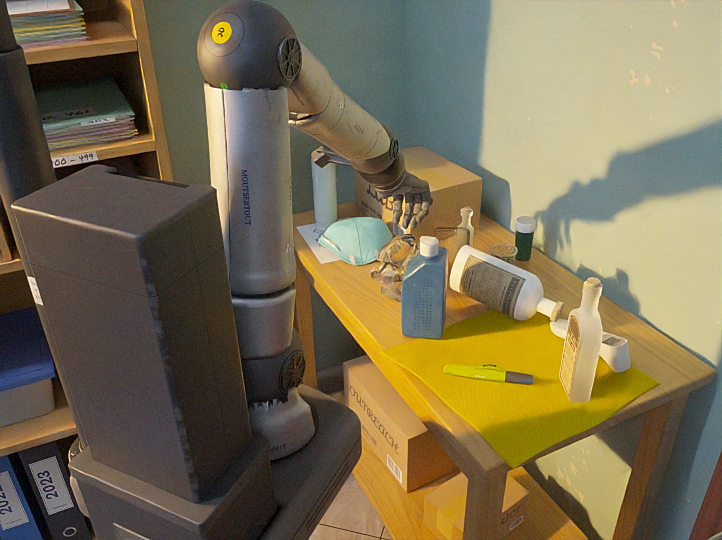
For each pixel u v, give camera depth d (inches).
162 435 22.74
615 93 42.93
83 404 24.16
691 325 41.78
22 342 54.31
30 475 54.67
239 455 25.93
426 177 54.78
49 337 27.26
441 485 54.62
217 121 25.16
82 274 20.36
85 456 26.08
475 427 36.27
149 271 19.04
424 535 54.54
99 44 40.61
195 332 21.63
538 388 38.97
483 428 36.19
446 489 54.21
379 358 46.76
